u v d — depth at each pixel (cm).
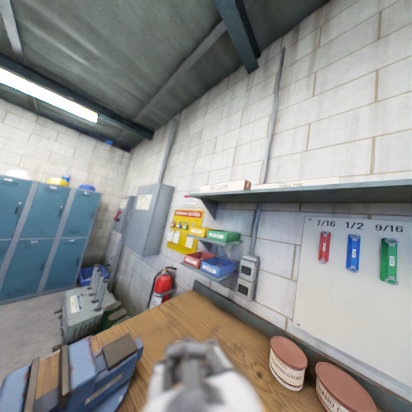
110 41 95.9
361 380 38.4
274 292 58.4
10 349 95.4
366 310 40.9
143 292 124.9
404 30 50.1
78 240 171.9
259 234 68.0
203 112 126.5
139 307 123.7
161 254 119.7
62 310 123.0
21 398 22.7
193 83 121.6
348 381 36.8
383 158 46.5
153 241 116.3
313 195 44.5
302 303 50.7
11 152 154.3
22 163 160.6
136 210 138.0
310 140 62.4
